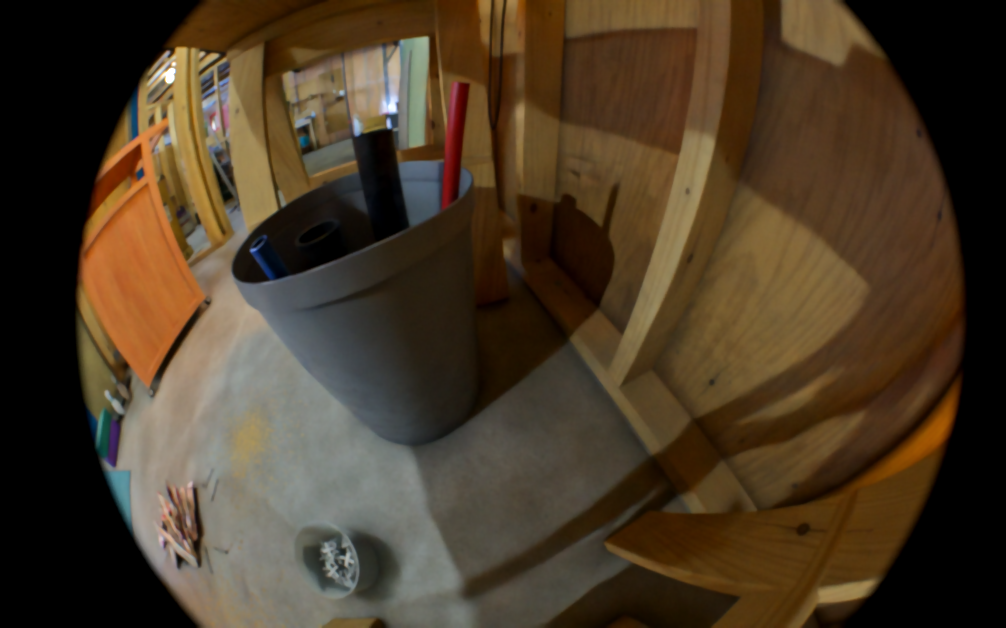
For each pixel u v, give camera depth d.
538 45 0.358
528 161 0.531
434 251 0.212
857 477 0.095
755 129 0.177
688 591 0.214
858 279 0.118
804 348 0.197
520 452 0.411
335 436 0.400
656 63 0.243
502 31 0.345
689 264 0.287
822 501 0.079
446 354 0.306
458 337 0.317
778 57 0.098
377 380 0.255
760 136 0.176
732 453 0.318
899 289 0.066
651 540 0.228
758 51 0.109
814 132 0.113
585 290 0.628
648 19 0.203
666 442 0.373
